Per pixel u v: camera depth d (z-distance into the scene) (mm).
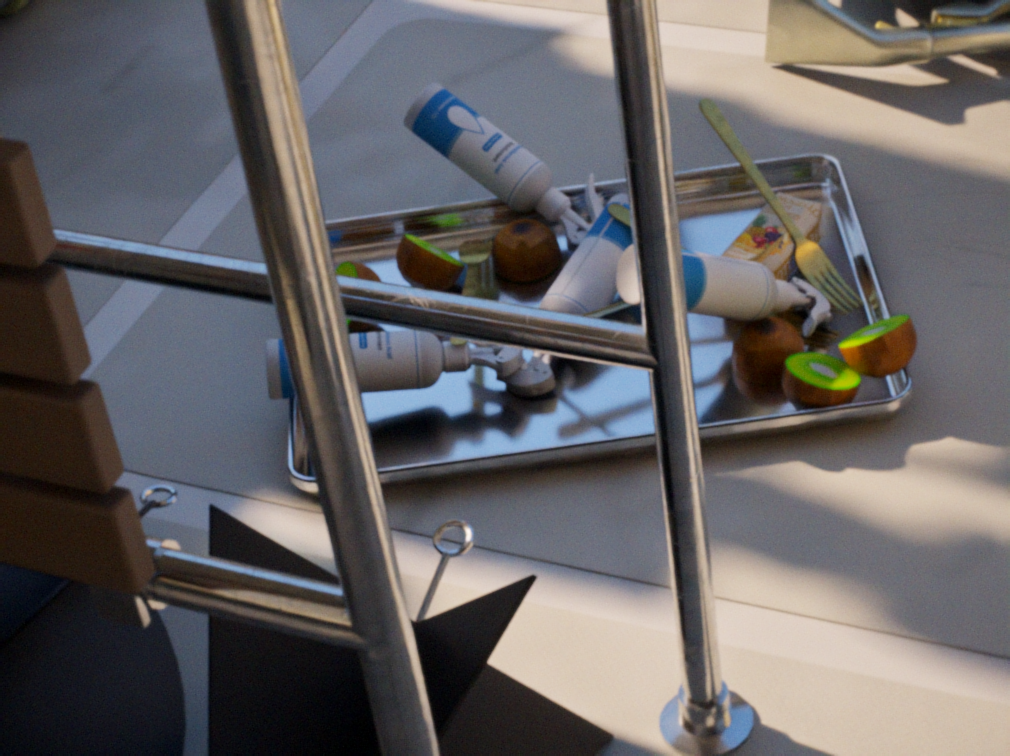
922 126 1948
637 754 1441
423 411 1732
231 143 2065
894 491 1599
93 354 1845
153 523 1672
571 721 1440
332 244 1908
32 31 2280
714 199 1900
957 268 1788
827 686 1465
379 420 1730
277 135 794
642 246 1212
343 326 856
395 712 971
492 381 1749
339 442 879
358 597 930
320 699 1364
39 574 1488
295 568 1380
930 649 1481
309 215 818
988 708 1432
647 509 1617
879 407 1639
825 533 1575
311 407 869
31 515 945
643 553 1583
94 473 909
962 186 1873
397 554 1616
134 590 949
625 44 1134
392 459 1693
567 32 2146
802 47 2011
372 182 1985
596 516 1618
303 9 2241
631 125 1164
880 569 1541
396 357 1699
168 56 2203
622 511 1619
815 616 1515
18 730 1414
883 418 1657
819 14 1964
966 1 2036
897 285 1781
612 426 1691
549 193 1861
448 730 1398
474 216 1903
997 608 1499
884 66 1987
